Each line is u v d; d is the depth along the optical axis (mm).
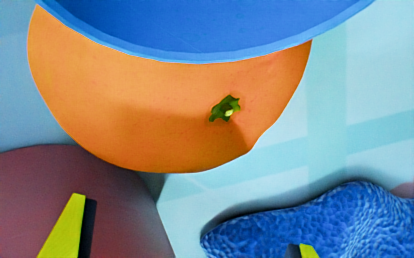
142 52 169
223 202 331
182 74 228
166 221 330
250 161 322
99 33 165
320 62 304
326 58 303
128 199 287
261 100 248
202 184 323
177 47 173
